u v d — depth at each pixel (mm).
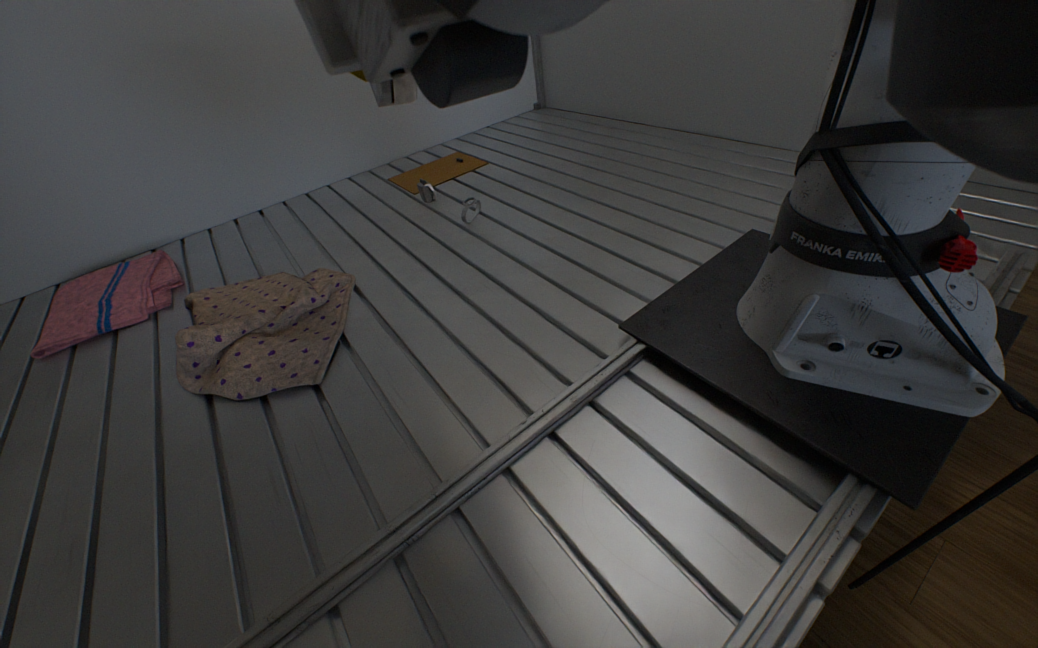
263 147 937
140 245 884
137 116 790
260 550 359
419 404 460
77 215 803
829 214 321
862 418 347
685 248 619
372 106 1038
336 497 388
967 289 328
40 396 565
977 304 326
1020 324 398
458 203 859
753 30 778
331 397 487
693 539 319
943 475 976
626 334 498
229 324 543
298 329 593
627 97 1077
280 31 861
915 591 821
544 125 1191
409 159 1147
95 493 432
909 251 308
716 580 296
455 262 681
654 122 1051
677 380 436
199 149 870
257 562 352
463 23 129
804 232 341
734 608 284
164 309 696
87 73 727
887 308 331
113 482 437
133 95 774
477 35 133
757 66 804
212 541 372
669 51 926
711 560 306
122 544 382
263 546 362
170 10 752
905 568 851
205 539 374
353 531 361
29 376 604
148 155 825
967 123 92
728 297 485
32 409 546
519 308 565
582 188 831
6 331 721
